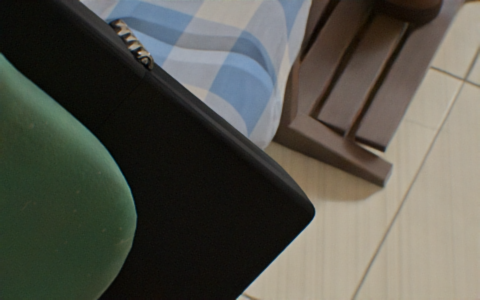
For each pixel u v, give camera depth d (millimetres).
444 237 1532
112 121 139
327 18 1714
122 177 131
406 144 1604
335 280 1504
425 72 1610
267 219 155
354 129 1617
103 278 133
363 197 1564
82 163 126
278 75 594
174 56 565
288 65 619
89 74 135
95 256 131
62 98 135
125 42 141
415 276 1505
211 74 557
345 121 1569
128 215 131
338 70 1667
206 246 154
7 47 129
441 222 1543
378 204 1558
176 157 145
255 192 153
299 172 1585
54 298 131
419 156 1594
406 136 1611
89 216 128
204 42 568
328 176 1581
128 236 132
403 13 1633
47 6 129
